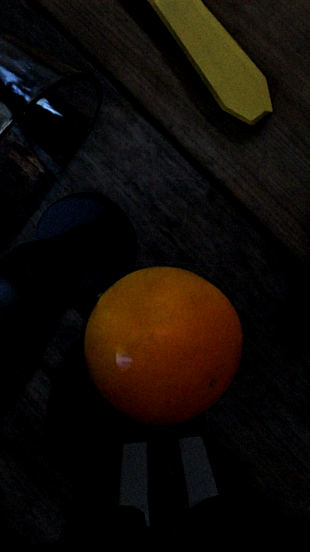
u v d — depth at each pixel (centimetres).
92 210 33.7
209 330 26.1
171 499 32.6
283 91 30.0
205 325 26.2
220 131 31.5
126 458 11.3
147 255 33.4
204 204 31.9
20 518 37.3
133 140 33.7
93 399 34.9
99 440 34.7
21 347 37.1
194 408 26.1
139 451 11.6
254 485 30.4
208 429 31.7
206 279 31.9
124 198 33.9
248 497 8.0
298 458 29.4
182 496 9.0
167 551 32.6
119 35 33.9
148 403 25.7
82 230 33.6
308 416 29.2
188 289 27.4
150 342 25.8
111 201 34.0
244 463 30.7
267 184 30.4
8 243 37.3
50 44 35.8
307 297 29.4
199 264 32.0
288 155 29.9
